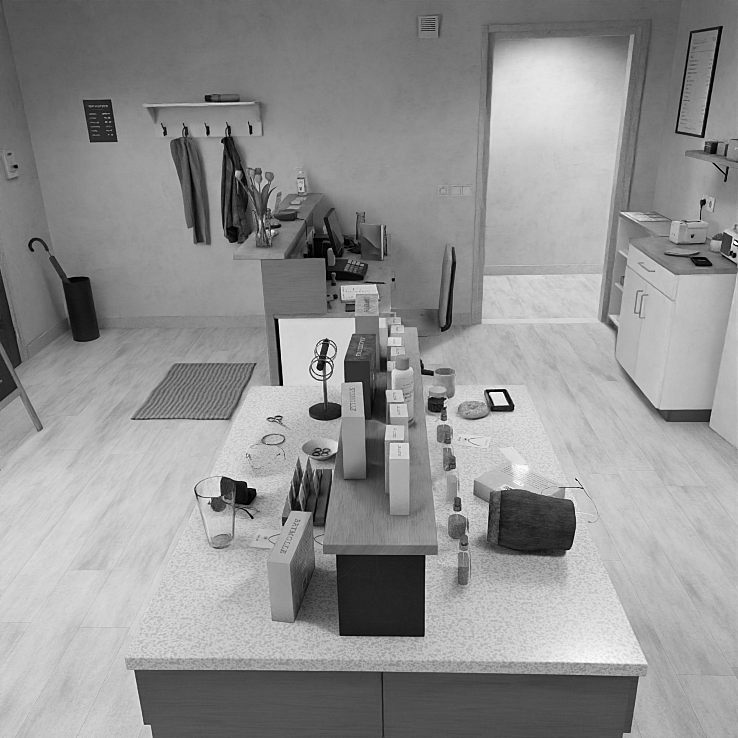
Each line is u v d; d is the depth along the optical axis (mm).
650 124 5122
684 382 3969
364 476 1415
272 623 1359
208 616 1381
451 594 1422
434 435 2057
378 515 1297
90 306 5525
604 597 1406
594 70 6422
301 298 3591
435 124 5174
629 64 5027
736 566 2876
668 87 5026
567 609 1377
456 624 1345
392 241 5515
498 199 6886
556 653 1273
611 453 3744
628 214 5174
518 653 1275
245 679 1318
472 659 1264
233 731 1370
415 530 1252
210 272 5668
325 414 2172
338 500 1347
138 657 1289
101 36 5040
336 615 1374
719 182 4258
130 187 5435
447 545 1571
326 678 1310
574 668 1258
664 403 4023
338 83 5094
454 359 5048
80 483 3588
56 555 3044
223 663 1285
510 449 1965
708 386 3973
